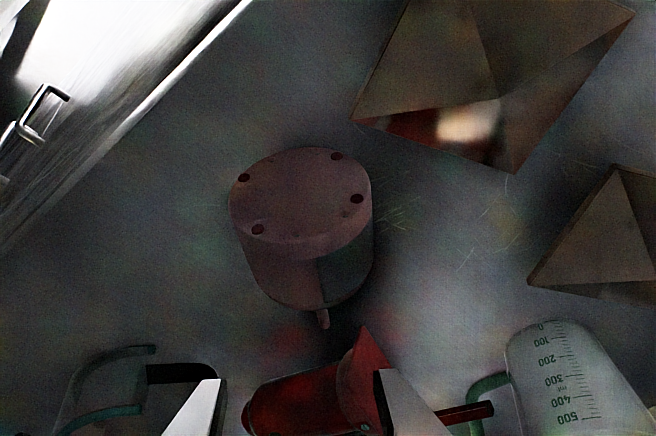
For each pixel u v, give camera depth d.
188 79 0.361
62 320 0.501
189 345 0.530
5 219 0.650
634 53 0.362
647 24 0.350
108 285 0.475
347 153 0.401
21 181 0.743
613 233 0.411
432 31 0.312
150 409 0.594
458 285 0.493
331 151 0.387
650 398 0.621
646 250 0.407
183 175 0.408
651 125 0.397
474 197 0.431
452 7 0.303
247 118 0.380
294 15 0.338
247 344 0.533
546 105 0.343
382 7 0.337
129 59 0.671
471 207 0.438
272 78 0.363
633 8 0.343
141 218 0.431
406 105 0.337
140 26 0.779
